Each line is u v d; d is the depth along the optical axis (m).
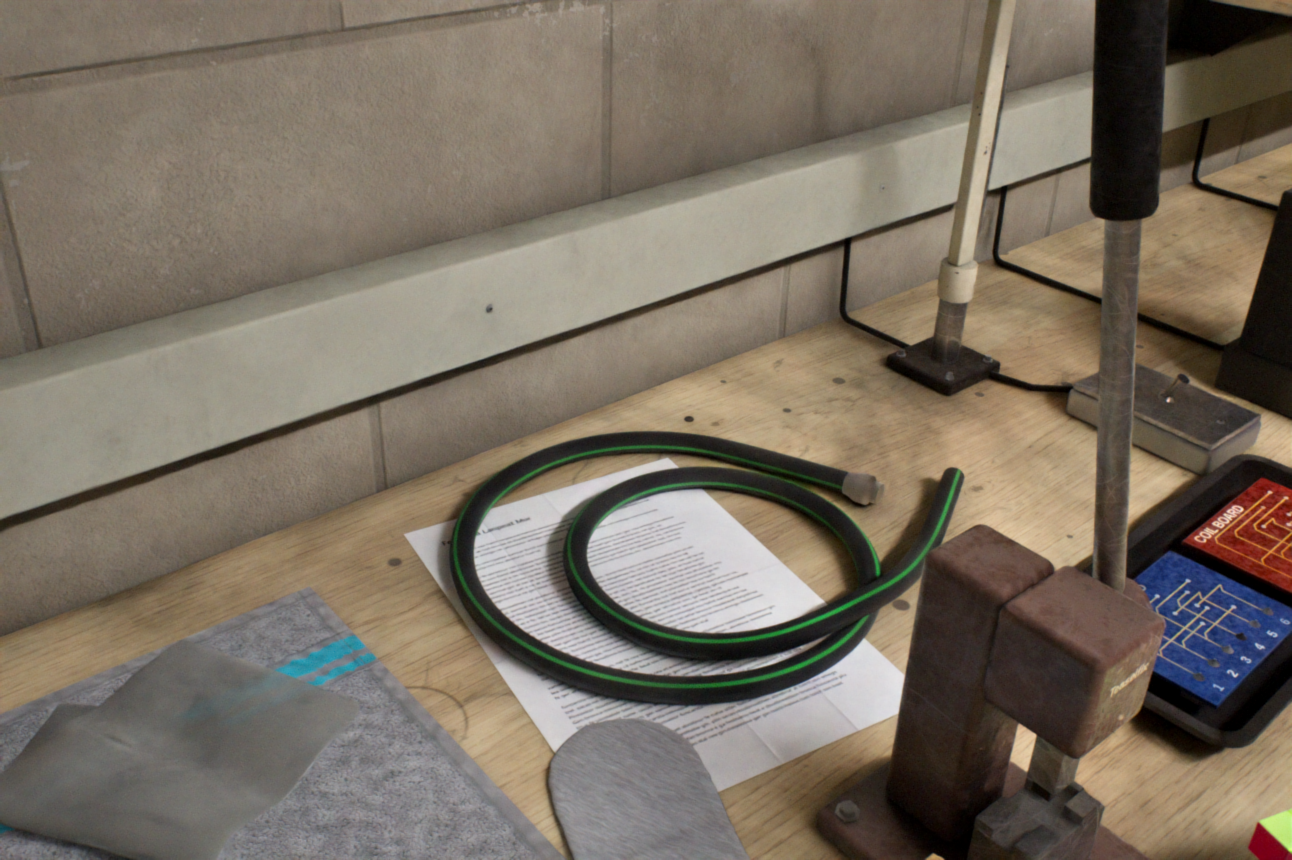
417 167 0.814
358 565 0.826
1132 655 0.518
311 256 0.790
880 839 0.623
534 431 0.980
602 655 0.755
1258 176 1.548
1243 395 1.051
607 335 0.989
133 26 0.666
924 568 0.571
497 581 0.814
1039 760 0.570
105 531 0.775
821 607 0.799
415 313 0.811
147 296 0.731
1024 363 1.099
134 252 0.716
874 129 1.091
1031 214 1.323
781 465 0.921
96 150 0.679
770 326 1.116
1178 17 1.354
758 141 1.010
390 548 0.843
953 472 0.913
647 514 0.883
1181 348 1.133
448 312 0.828
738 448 0.936
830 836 0.634
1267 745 0.705
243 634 0.757
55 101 0.656
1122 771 0.685
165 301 0.740
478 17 0.798
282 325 0.751
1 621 0.755
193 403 0.734
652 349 1.029
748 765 0.681
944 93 1.143
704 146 0.974
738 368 1.077
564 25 0.843
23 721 0.690
